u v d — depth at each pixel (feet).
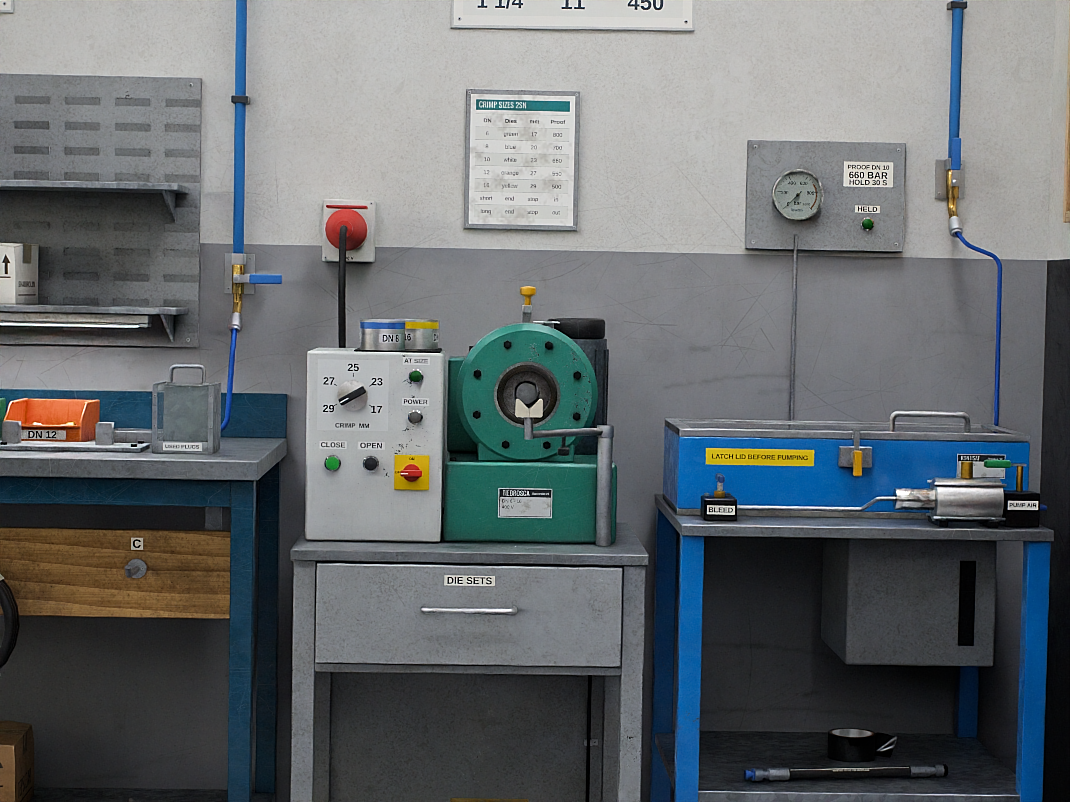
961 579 13.598
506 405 13.594
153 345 14.646
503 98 14.652
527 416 12.899
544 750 14.720
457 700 14.685
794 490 13.420
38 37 14.569
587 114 14.701
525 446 13.490
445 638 12.984
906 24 14.731
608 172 14.725
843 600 13.725
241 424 14.671
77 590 13.227
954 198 14.675
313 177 14.670
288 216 14.679
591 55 14.681
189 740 14.845
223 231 14.672
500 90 14.650
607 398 14.355
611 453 13.402
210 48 14.606
